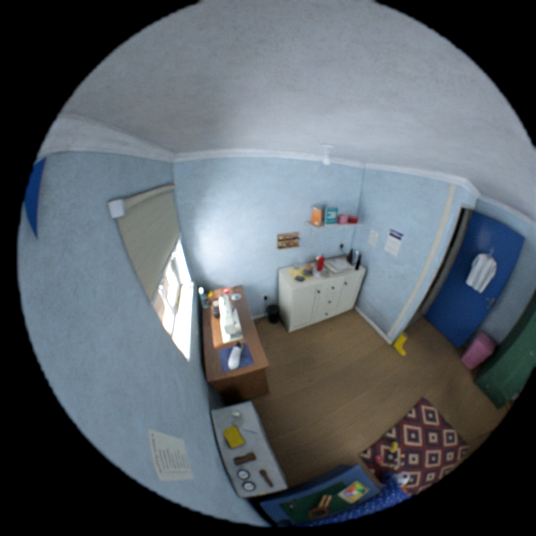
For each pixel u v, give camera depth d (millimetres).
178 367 729
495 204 1158
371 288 2324
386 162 1492
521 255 849
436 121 280
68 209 188
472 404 826
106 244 372
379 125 479
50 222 125
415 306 1701
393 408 1238
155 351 554
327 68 199
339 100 341
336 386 1585
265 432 1129
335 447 971
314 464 827
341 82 245
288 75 237
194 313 1468
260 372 1187
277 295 2465
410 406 1201
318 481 569
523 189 255
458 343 1703
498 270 1161
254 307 2397
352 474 520
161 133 523
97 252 321
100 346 247
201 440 530
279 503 321
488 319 1356
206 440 580
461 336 1672
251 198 1674
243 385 1212
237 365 1116
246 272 2067
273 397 1478
